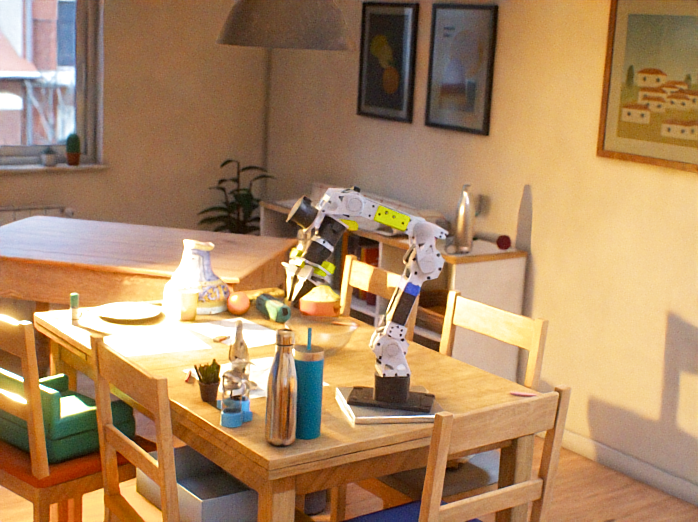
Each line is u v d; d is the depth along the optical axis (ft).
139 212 20.333
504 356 16.273
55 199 19.372
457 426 8.055
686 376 14.123
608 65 14.631
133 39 19.627
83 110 19.774
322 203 9.144
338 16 10.070
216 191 21.165
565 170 15.483
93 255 14.411
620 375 14.981
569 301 15.611
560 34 15.364
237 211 20.308
